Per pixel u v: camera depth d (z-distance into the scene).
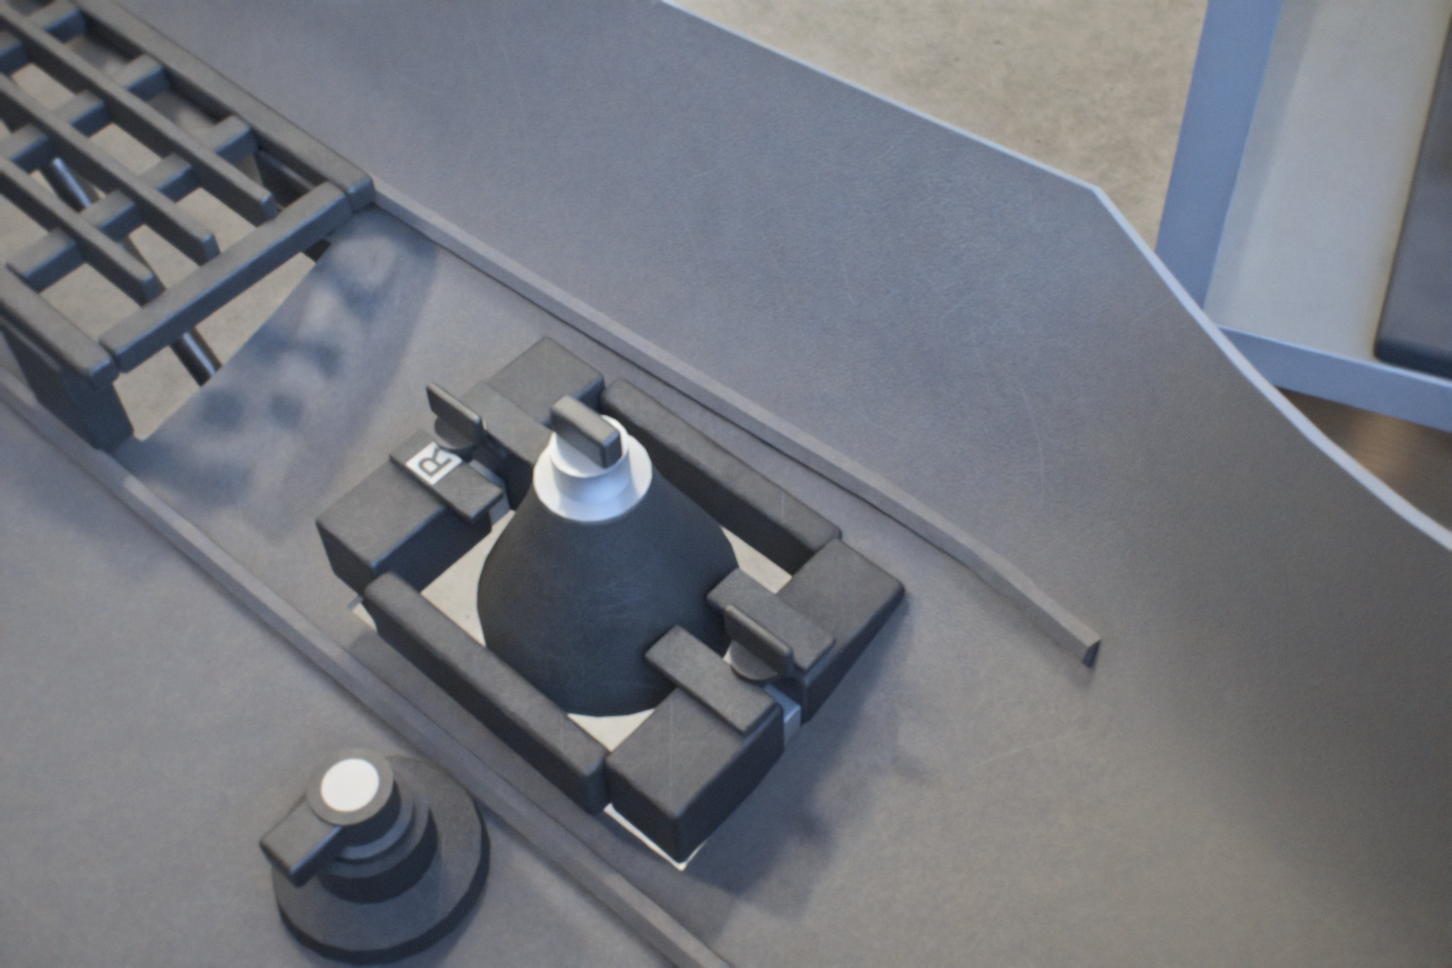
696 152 0.544
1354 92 1.079
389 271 0.631
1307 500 0.394
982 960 0.443
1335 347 0.958
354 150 0.644
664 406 0.558
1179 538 0.447
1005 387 0.491
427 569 0.540
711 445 0.546
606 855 0.496
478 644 0.503
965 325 0.495
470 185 0.612
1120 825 0.444
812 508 0.534
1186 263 0.864
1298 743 0.399
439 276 0.622
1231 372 0.424
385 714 0.531
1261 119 1.069
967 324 0.494
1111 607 0.469
